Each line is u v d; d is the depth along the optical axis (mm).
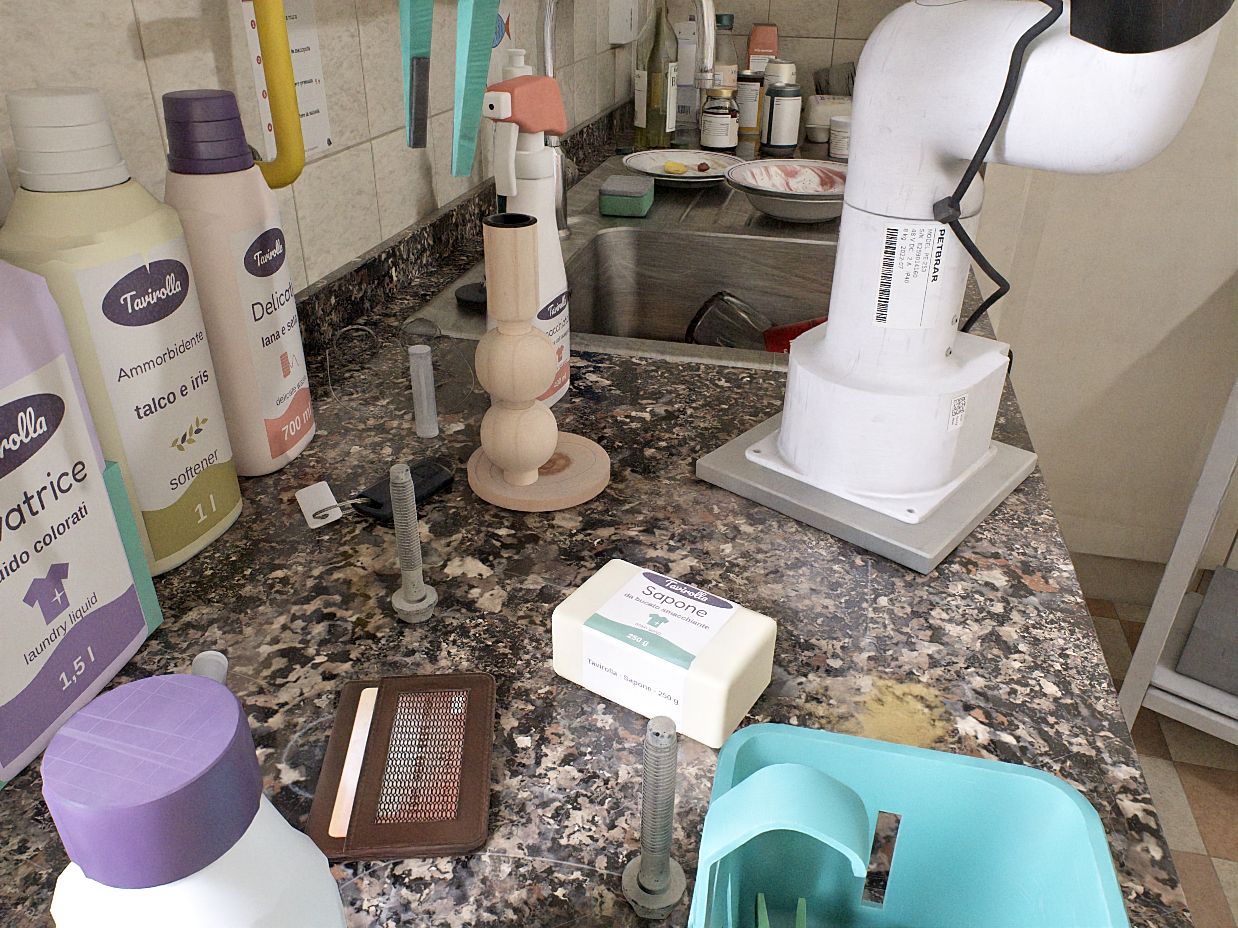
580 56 1577
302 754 416
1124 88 420
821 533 580
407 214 1011
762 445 640
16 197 447
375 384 766
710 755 419
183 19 638
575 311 1108
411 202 1016
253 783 199
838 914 341
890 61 497
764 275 1189
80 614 424
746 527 585
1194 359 1664
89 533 425
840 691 456
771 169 1335
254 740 422
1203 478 1377
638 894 344
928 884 327
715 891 263
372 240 940
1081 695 456
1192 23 396
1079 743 428
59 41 541
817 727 435
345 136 864
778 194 1214
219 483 555
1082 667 474
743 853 329
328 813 381
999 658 479
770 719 439
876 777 314
